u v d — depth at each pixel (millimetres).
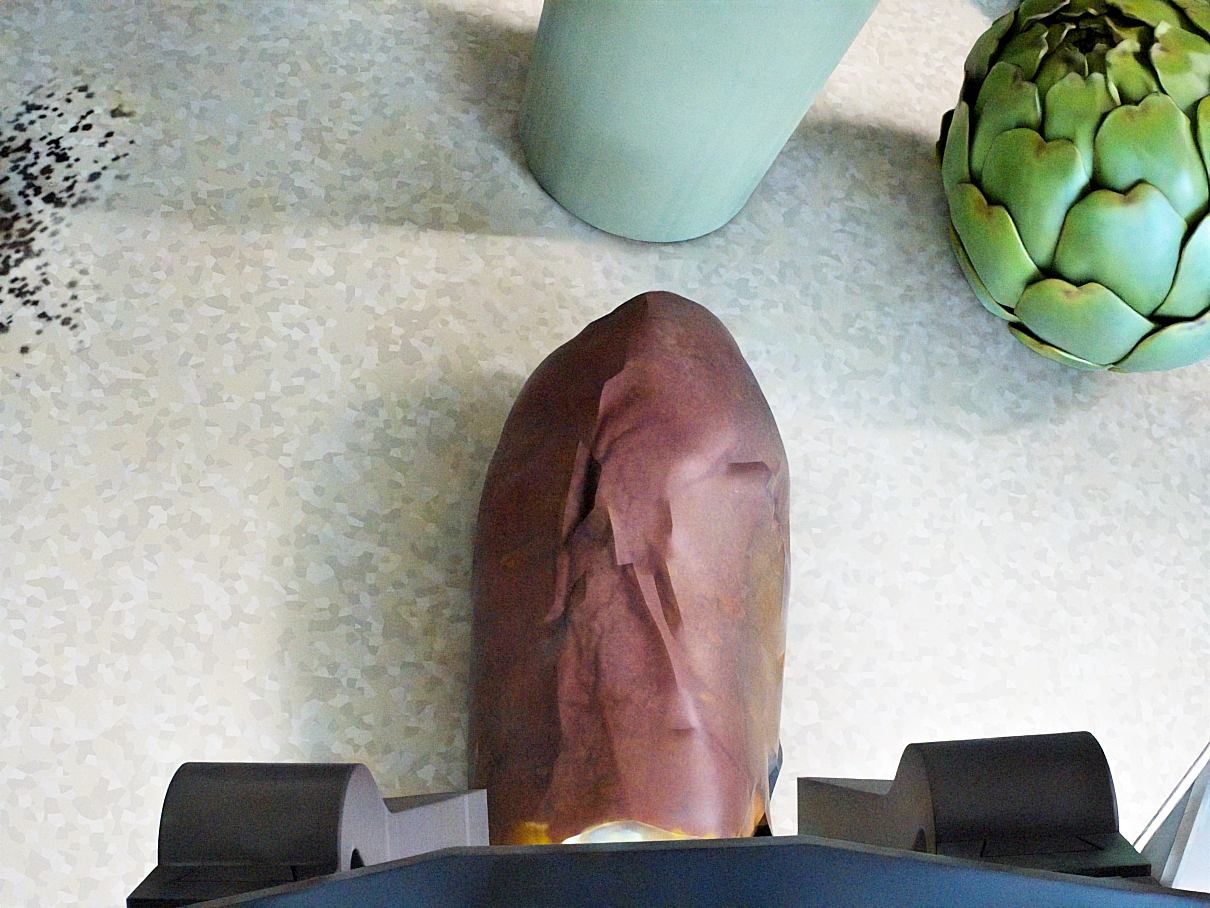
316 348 424
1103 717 429
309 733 378
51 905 346
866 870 138
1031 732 422
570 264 454
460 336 436
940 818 178
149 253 425
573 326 445
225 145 446
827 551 432
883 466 448
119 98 445
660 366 371
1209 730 435
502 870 139
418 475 415
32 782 357
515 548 364
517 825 331
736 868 139
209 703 376
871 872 138
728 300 461
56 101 440
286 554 397
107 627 378
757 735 355
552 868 139
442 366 430
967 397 466
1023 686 428
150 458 400
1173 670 441
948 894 138
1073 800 178
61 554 383
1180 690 439
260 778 184
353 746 379
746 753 347
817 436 448
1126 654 440
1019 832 177
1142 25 407
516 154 467
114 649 376
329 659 387
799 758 404
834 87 508
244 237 434
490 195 459
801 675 414
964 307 480
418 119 465
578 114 428
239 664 382
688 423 366
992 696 424
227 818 181
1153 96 396
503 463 379
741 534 365
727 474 367
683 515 358
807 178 488
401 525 407
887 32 525
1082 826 177
